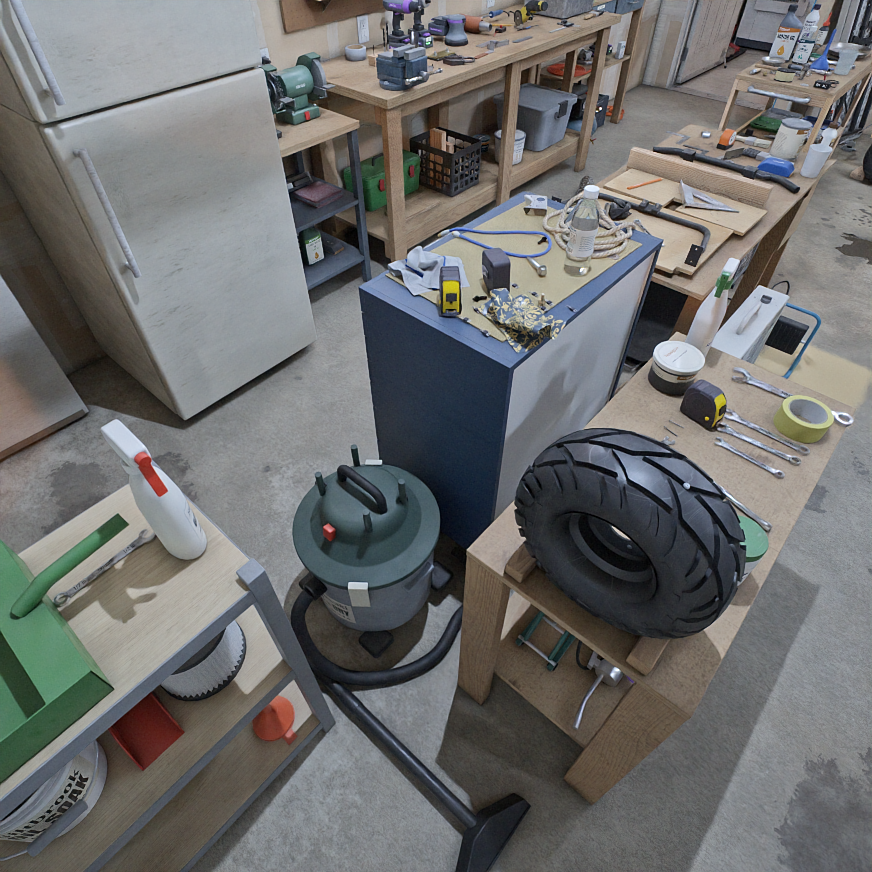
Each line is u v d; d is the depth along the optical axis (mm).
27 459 2207
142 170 1666
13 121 1570
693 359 1318
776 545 1071
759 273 2359
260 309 2255
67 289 2366
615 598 896
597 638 951
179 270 1911
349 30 2757
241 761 1405
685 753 1501
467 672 1493
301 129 2390
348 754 1504
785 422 1246
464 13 3250
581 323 1386
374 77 2544
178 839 1298
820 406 1255
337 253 2934
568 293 1337
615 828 1390
